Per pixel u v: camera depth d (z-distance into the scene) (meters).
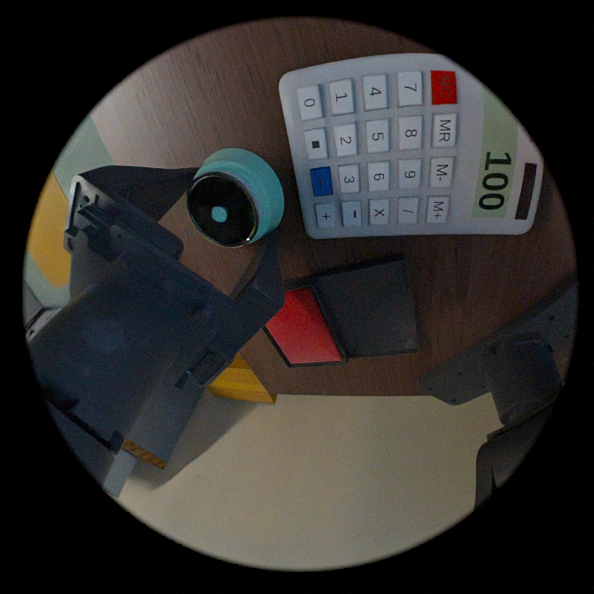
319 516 0.656
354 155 0.132
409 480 0.660
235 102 0.137
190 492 0.814
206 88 0.133
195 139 0.155
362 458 0.757
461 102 0.101
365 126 0.120
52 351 0.069
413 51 0.102
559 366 0.213
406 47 0.101
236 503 0.748
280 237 0.191
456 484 0.603
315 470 0.771
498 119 0.099
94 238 0.093
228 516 0.717
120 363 0.084
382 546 0.537
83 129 0.846
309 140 0.131
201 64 0.124
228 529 0.681
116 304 0.094
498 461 0.134
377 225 0.154
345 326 0.235
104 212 0.097
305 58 0.116
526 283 0.169
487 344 0.206
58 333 0.075
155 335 0.101
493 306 0.189
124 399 0.082
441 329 0.216
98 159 0.937
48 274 1.604
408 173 0.128
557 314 0.167
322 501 0.688
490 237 0.155
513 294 0.178
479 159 0.115
